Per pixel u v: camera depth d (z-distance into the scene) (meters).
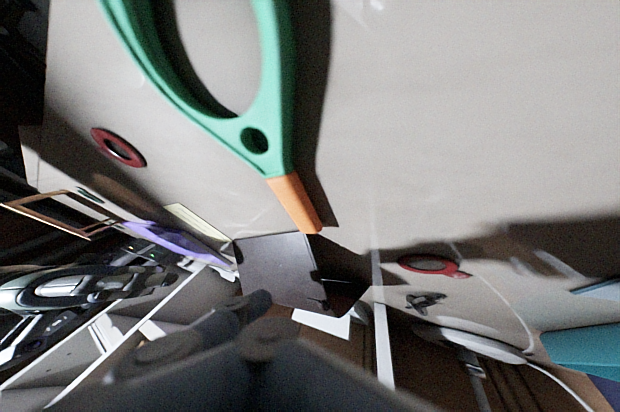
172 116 0.075
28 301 0.126
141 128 0.089
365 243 0.114
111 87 0.073
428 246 0.096
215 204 0.137
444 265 0.107
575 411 0.207
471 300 0.137
